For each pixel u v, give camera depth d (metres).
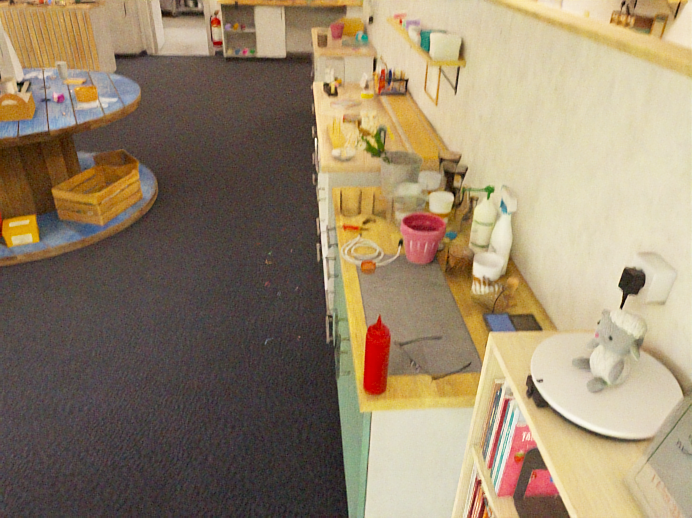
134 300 2.963
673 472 0.737
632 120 1.117
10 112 3.145
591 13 5.796
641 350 1.015
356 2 8.017
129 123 5.609
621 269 1.166
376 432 1.305
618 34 1.199
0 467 2.035
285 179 4.450
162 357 2.577
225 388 2.413
